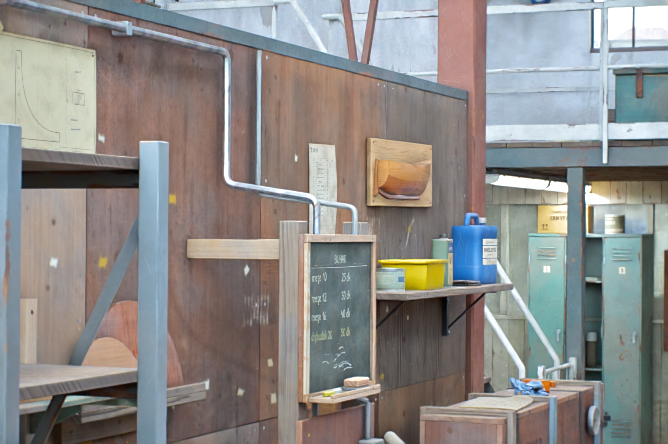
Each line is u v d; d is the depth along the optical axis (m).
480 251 6.159
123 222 4.045
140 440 2.474
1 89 3.551
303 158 5.065
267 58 4.813
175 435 4.300
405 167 5.659
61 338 3.783
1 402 2.097
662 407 12.965
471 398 5.689
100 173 2.531
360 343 4.567
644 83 10.318
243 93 4.671
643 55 16.367
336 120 5.309
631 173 11.581
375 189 5.566
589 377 13.182
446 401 6.346
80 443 3.860
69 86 3.797
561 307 12.853
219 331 4.536
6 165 2.098
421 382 6.082
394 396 5.816
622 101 10.363
